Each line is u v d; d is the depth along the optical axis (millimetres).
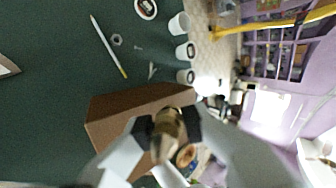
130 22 267
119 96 232
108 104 185
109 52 251
